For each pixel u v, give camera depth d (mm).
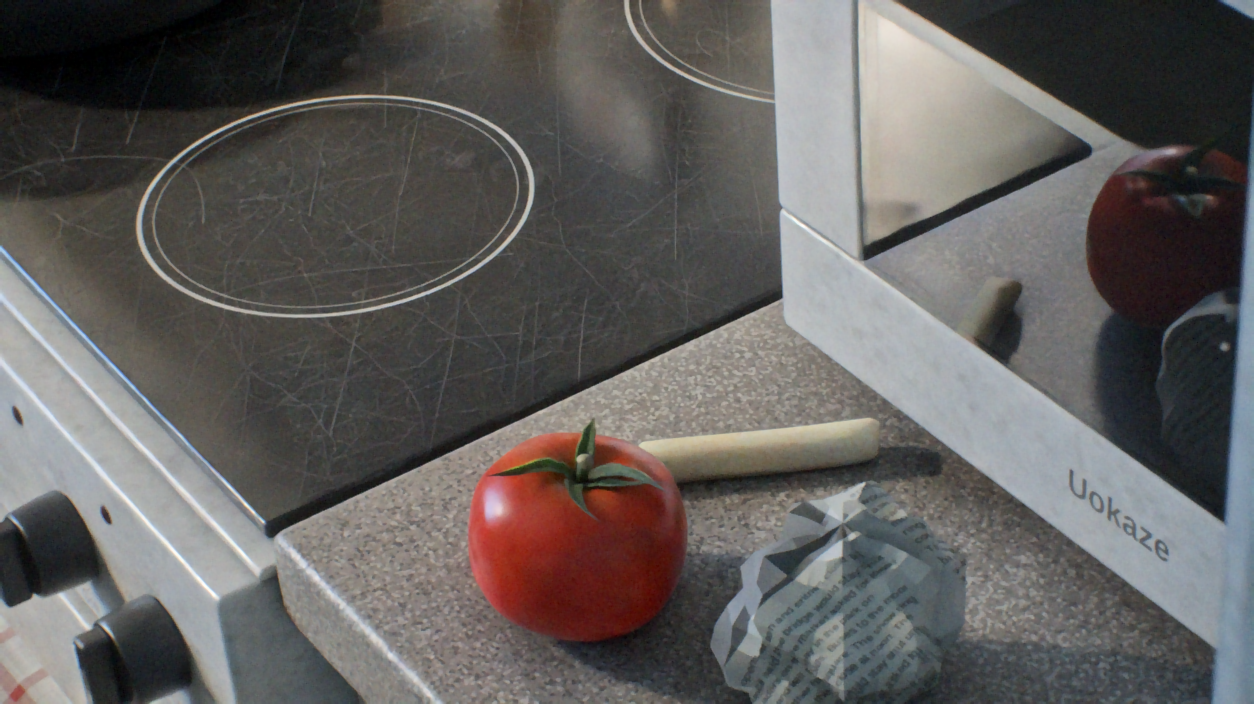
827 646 834
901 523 855
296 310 1072
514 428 993
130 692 1014
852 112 915
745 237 1092
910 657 835
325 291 1081
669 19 1221
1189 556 856
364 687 935
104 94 1202
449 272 1085
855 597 837
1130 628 896
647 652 900
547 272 1081
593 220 1107
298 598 956
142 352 1057
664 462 957
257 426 1018
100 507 1034
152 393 1037
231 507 995
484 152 1149
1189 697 870
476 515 892
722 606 915
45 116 1191
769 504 953
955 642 895
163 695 1019
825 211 952
